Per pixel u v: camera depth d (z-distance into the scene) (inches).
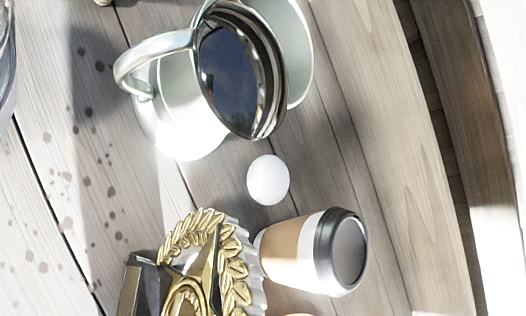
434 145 17.55
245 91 7.65
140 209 11.41
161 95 10.94
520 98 13.76
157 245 11.64
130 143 11.47
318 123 18.18
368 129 19.68
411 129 17.98
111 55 11.34
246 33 7.77
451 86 19.41
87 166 10.39
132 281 9.97
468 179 20.70
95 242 10.25
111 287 10.37
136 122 11.71
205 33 7.41
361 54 18.23
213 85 7.37
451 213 18.19
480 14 17.52
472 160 20.11
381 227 20.99
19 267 8.59
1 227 8.40
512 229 19.72
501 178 19.21
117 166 11.07
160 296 9.38
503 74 13.92
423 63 21.14
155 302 9.82
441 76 19.59
